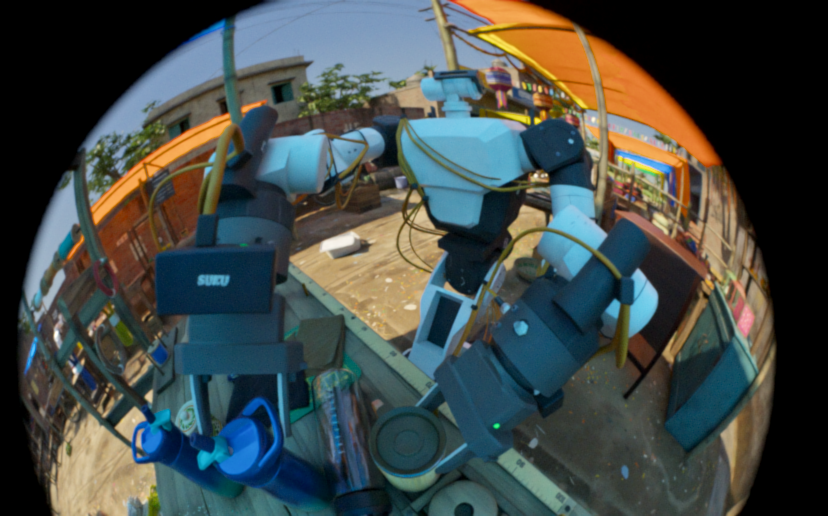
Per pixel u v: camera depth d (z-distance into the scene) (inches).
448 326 27.59
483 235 19.47
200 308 3.70
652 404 39.76
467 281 25.22
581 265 6.13
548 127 9.21
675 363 41.86
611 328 6.61
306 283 28.31
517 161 12.74
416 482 10.40
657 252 24.22
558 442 41.41
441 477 13.12
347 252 102.74
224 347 6.43
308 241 122.80
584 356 6.60
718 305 17.86
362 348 20.43
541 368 6.99
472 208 17.34
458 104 11.72
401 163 17.21
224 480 11.50
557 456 39.60
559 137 9.17
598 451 37.67
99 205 29.61
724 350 13.88
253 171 5.10
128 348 92.42
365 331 21.34
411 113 164.46
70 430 49.52
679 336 42.19
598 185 28.76
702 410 21.68
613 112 38.08
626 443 36.46
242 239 5.74
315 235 127.64
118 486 35.91
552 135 9.43
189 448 9.56
